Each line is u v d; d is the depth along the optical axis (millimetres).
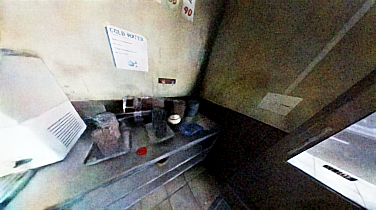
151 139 483
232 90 643
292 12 369
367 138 2341
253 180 637
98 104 524
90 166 326
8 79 216
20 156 255
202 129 644
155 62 574
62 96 370
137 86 599
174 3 460
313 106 359
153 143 450
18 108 225
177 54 619
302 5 347
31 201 231
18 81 235
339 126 328
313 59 344
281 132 440
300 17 355
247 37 517
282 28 399
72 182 277
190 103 729
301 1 347
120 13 389
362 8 257
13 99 219
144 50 505
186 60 680
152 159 381
